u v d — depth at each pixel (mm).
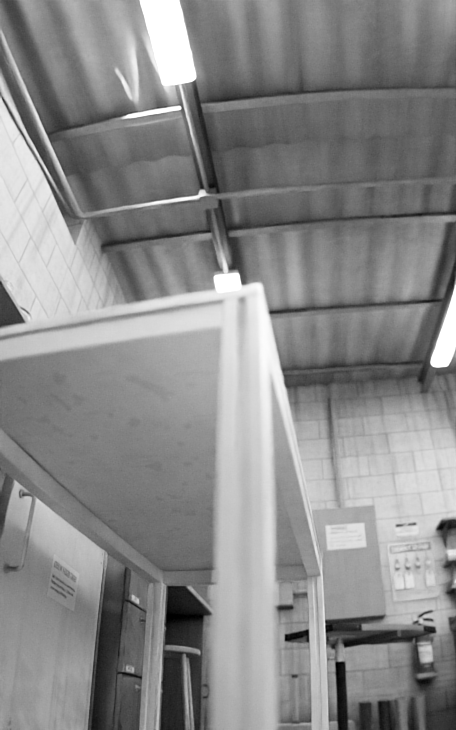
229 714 293
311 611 1210
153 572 1298
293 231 3162
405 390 4689
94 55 2111
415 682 3136
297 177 2778
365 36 2003
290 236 3218
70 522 973
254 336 490
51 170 2706
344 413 4644
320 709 1057
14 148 2097
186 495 932
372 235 3210
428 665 3079
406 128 2479
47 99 2319
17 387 665
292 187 2565
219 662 317
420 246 3281
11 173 2078
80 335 550
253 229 3090
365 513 3861
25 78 2179
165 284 3600
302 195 2911
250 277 3551
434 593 3511
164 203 2653
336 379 4855
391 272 3523
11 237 2087
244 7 1916
